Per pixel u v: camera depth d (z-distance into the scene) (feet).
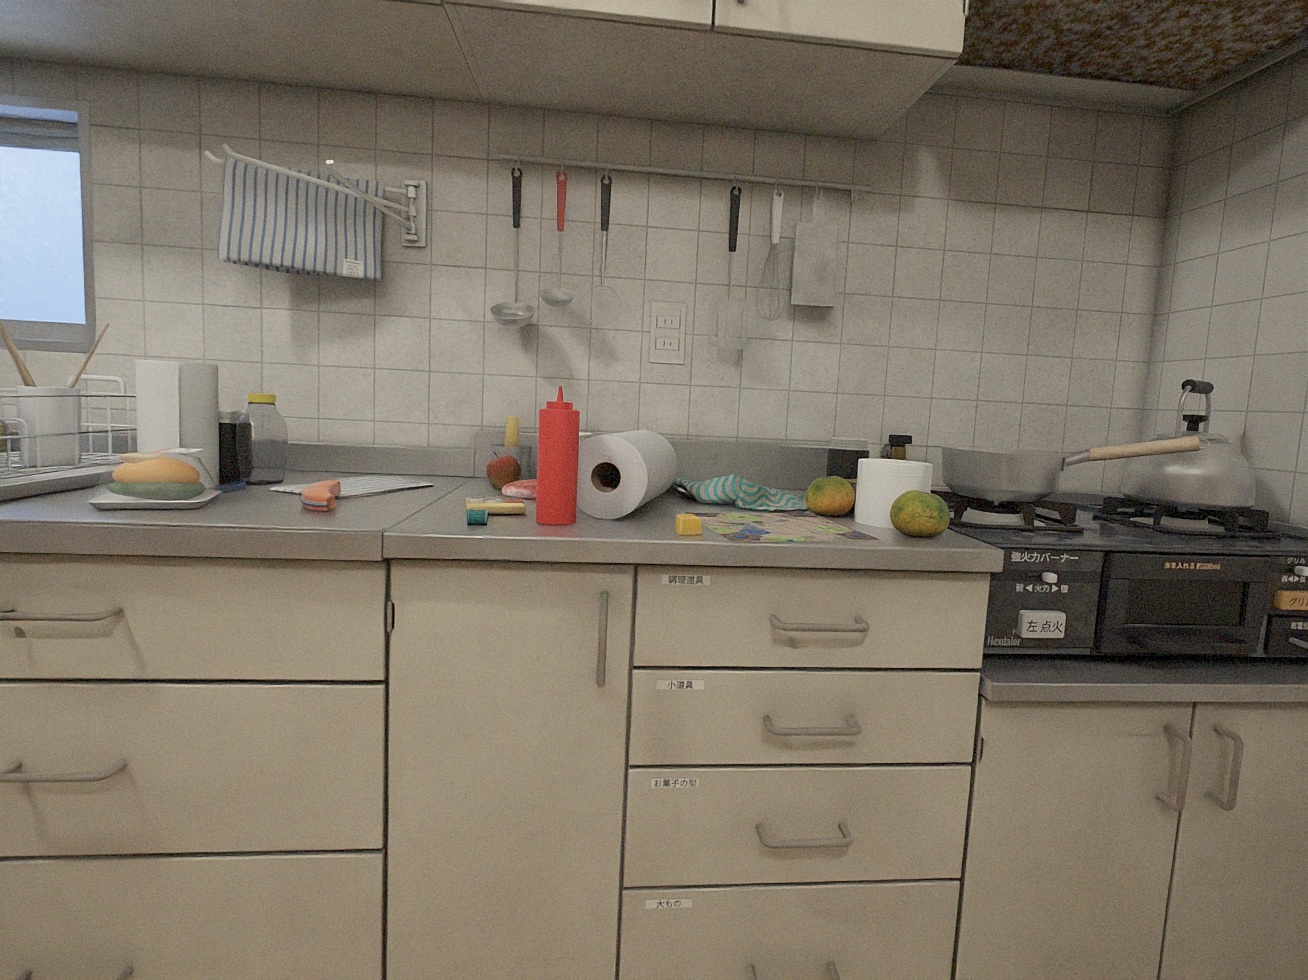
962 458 3.741
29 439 3.296
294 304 4.397
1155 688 3.130
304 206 4.054
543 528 2.940
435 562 2.803
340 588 2.770
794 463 4.795
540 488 3.030
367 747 2.849
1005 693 3.053
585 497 3.240
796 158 4.634
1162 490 3.848
